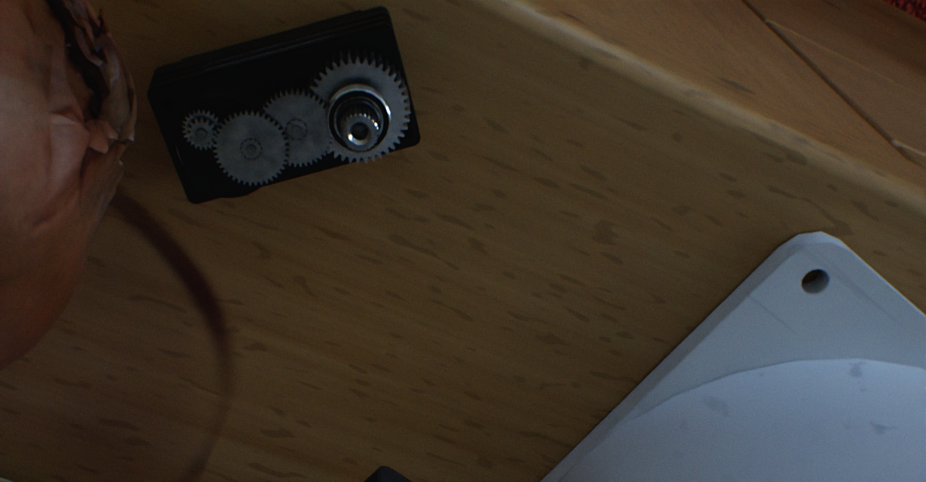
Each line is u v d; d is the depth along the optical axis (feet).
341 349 0.827
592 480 0.843
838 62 1.679
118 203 0.762
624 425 0.855
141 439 0.851
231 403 0.841
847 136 0.853
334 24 0.703
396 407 0.854
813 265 0.804
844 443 0.759
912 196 0.808
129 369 0.822
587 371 0.852
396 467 0.880
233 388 0.835
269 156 0.682
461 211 0.782
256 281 0.796
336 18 0.712
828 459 0.749
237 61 0.690
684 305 0.831
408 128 0.725
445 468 0.884
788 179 0.791
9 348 0.602
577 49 0.737
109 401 0.833
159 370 0.824
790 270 0.805
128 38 0.712
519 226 0.791
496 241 0.795
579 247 0.802
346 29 0.691
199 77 0.687
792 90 1.304
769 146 0.778
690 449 0.798
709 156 0.778
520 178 0.774
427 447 0.874
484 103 0.748
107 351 0.813
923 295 0.843
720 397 0.827
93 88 0.591
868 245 0.820
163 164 0.751
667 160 0.777
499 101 0.748
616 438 0.852
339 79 0.673
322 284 0.801
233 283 0.795
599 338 0.839
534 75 0.742
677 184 0.786
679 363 0.834
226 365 0.826
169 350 0.817
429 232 0.788
